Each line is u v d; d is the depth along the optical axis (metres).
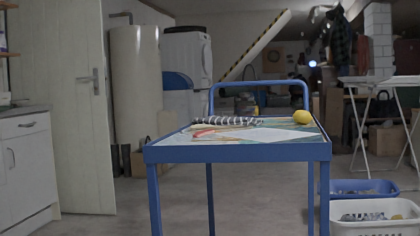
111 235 2.597
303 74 14.429
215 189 3.652
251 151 1.047
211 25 7.740
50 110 2.977
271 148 1.038
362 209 2.263
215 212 3.004
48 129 2.836
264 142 1.111
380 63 5.402
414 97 5.243
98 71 2.856
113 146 4.220
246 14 7.605
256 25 7.602
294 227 2.610
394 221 1.890
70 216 3.005
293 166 4.438
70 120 2.953
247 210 3.015
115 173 4.253
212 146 1.062
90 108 2.906
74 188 3.022
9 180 2.366
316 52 14.252
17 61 2.986
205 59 5.917
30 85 2.987
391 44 5.343
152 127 4.777
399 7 7.403
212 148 1.063
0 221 2.256
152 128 4.778
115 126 4.883
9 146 2.380
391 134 4.641
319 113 7.514
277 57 14.399
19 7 2.925
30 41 2.940
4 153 2.330
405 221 1.883
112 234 2.615
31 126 2.617
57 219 2.923
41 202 2.697
